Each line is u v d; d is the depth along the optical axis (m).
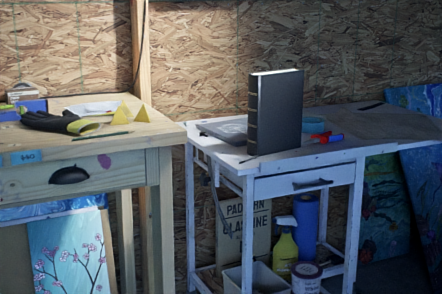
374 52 2.468
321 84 2.392
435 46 2.611
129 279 2.098
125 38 1.982
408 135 1.909
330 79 2.405
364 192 2.580
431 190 2.500
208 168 1.857
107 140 1.424
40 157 1.358
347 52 2.407
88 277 2.004
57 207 2.002
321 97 2.410
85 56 1.939
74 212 2.007
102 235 2.026
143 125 1.563
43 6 1.839
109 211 2.127
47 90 1.914
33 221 1.931
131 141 1.452
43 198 1.432
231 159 1.660
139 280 2.261
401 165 2.649
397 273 2.576
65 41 1.898
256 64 2.233
